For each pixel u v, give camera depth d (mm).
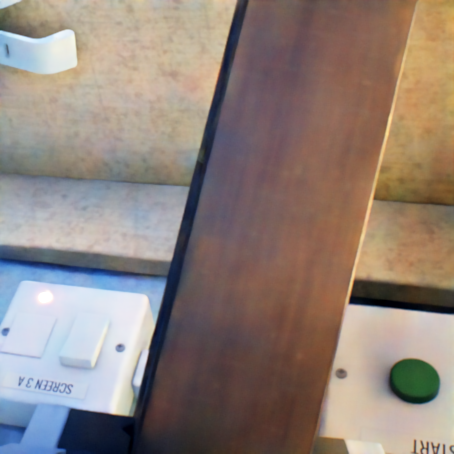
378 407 470
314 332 108
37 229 643
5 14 609
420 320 507
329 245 109
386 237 577
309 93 111
